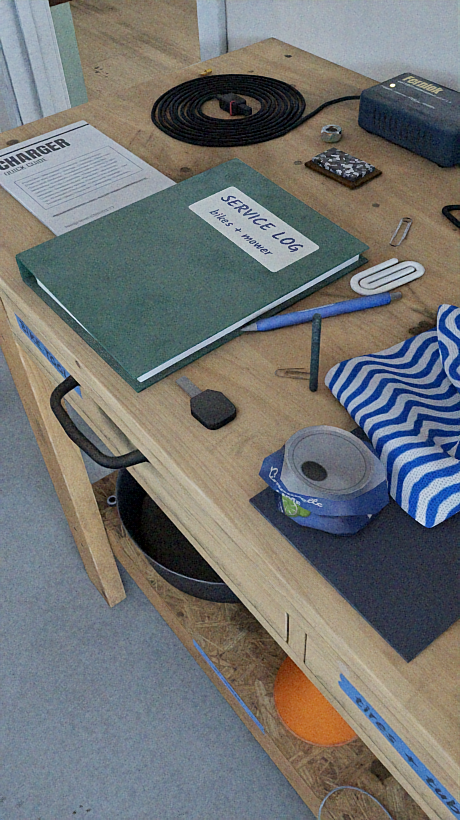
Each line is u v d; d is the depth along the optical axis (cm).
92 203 72.3
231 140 80.4
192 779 119.0
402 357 55.4
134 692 129.3
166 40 341.5
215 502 47.2
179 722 125.3
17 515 157.1
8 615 140.9
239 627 109.2
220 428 51.6
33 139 82.4
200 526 62.1
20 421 176.4
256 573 46.4
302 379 54.6
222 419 51.3
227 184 69.4
